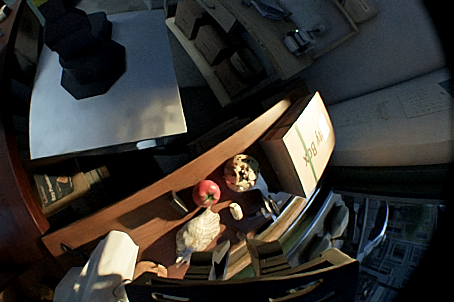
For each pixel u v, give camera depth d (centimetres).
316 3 40.9
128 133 30.4
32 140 23.4
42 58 26.4
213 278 6.6
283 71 47.6
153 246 24.0
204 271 6.6
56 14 11.5
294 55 52.8
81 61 22.3
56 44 16.2
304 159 26.1
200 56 114.8
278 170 31.3
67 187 52.6
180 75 134.2
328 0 33.3
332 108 63.3
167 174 28.4
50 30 12.8
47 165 44.8
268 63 105.0
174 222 26.0
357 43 33.4
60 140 26.0
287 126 28.3
